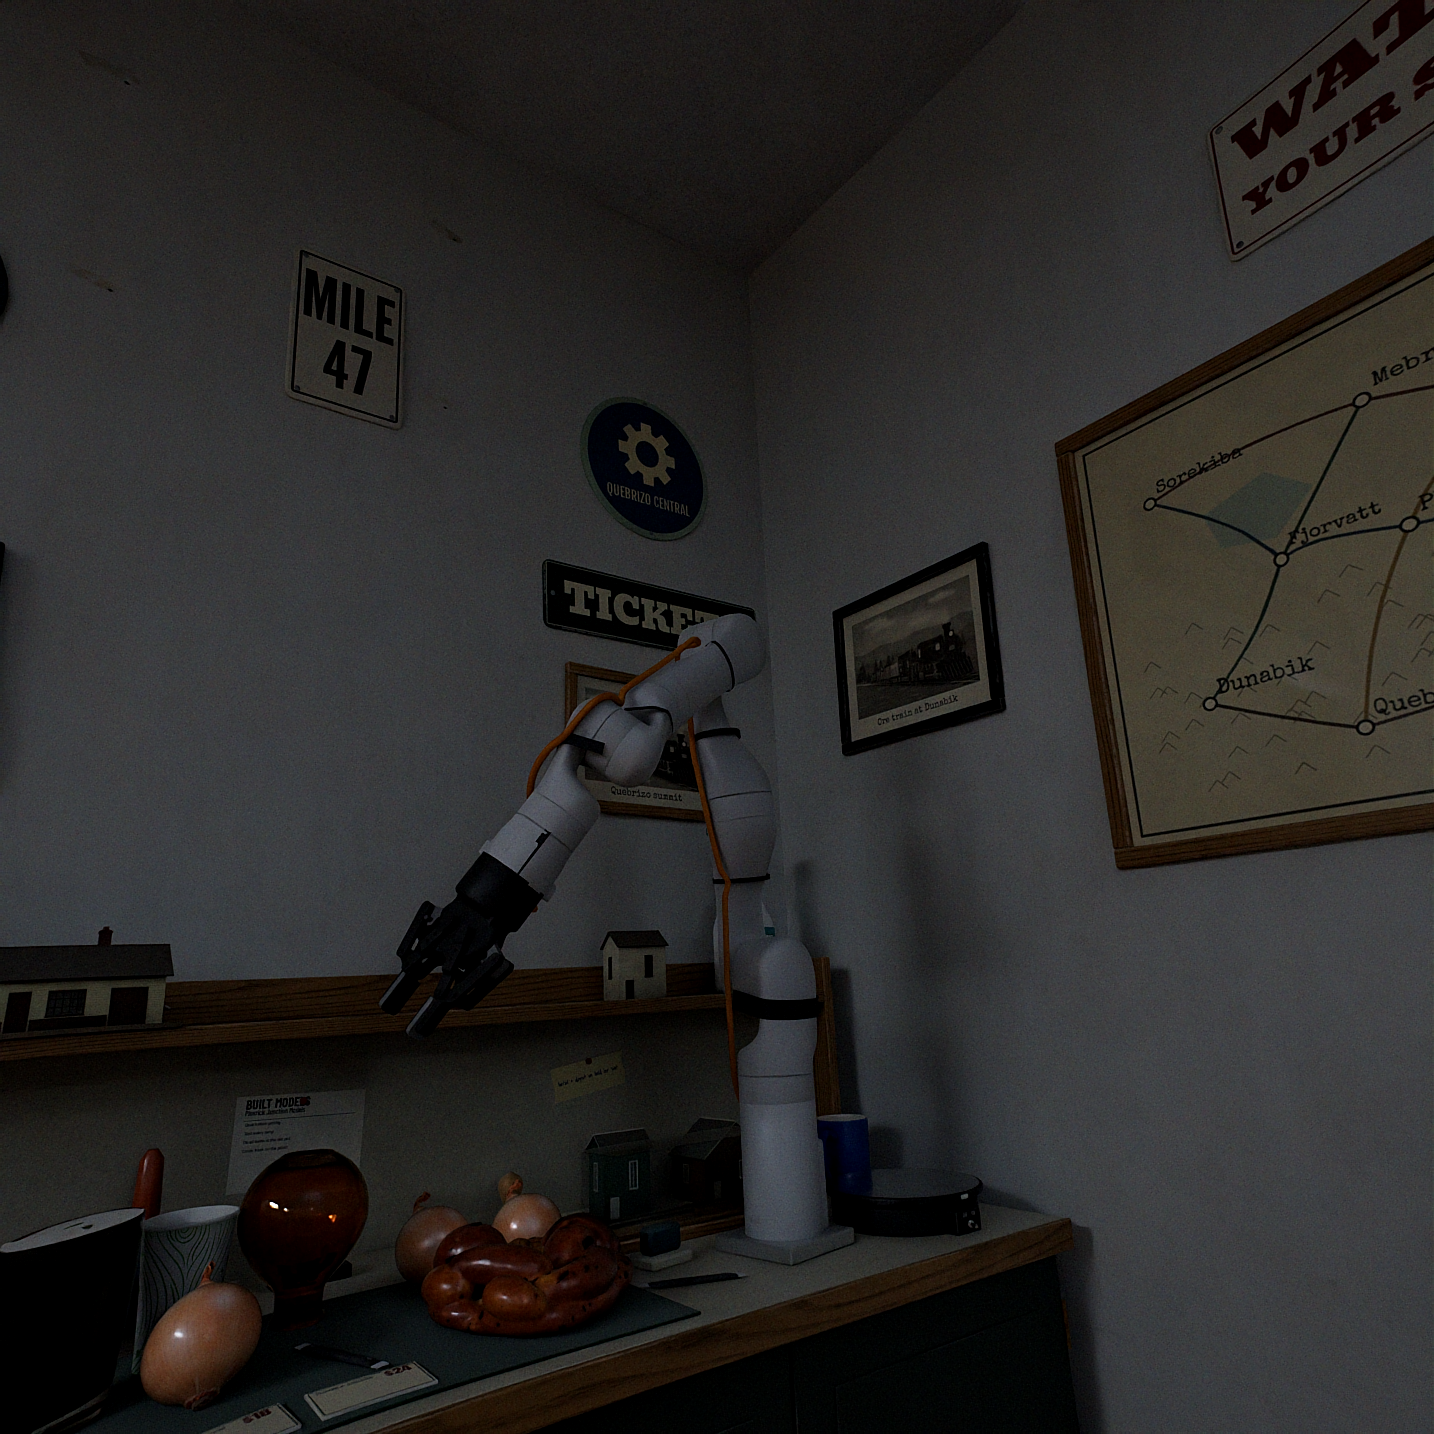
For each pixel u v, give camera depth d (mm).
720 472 1922
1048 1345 1154
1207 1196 1123
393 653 1427
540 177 1814
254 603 1326
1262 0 1256
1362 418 1082
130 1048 993
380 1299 999
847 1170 1405
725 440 1951
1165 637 1235
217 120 1459
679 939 1611
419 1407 740
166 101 1422
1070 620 1355
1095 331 1379
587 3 1520
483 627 1525
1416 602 1020
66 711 1168
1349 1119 1020
